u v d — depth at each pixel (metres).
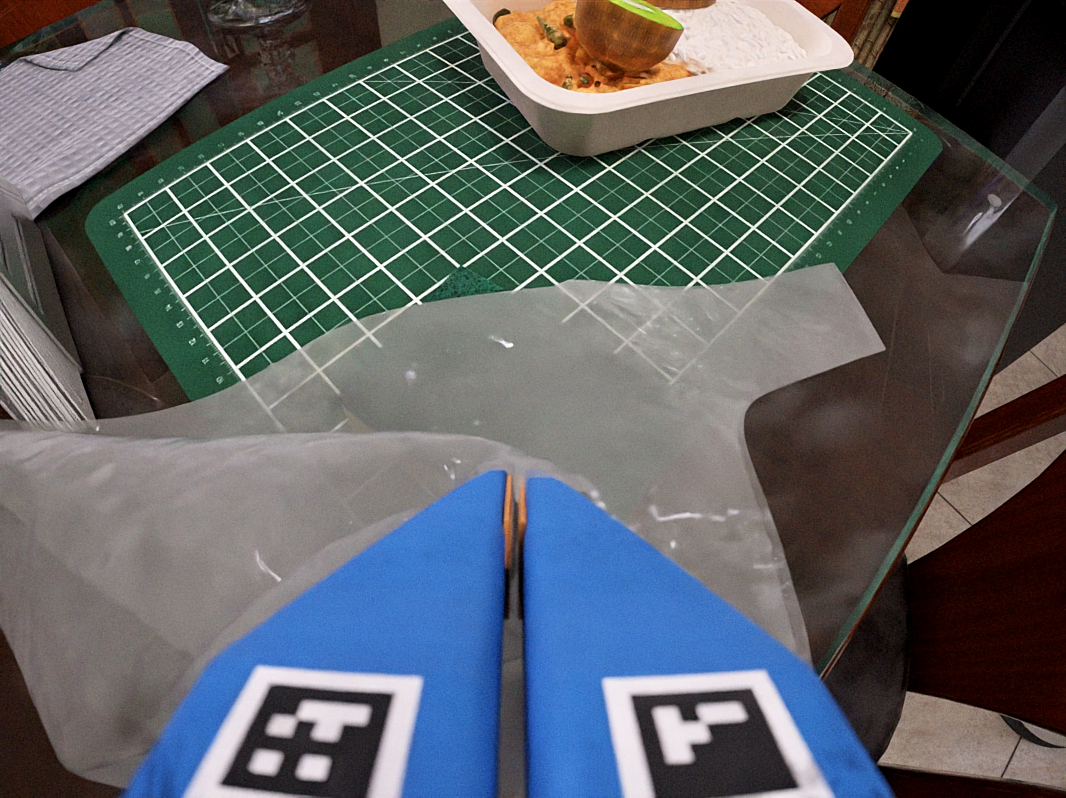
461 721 0.052
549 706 0.055
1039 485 0.386
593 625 0.067
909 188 0.303
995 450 0.435
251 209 0.258
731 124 0.313
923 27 0.609
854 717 0.434
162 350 0.220
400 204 0.264
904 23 0.610
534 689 0.059
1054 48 0.519
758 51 0.291
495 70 0.297
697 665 0.059
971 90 0.662
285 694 0.052
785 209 0.282
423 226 0.259
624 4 0.242
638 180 0.283
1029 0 0.538
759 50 0.296
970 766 0.820
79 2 0.508
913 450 0.236
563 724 0.052
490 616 0.071
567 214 0.268
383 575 0.077
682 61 0.288
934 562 0.493
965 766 0.820
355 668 0.057
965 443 0.455
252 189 0.264
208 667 0.056
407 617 0.067
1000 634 0.393
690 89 0.247
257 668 0.055
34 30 0.479
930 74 0.667
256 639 0.060
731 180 0.289
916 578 0.515
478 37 0.257
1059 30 0.509
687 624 0.067
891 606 0.483
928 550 1.011
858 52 1.394
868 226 0.283
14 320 0.174
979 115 0.655
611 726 0.051
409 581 0.076
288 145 0.281
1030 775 0.810
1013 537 0.406
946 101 0.692
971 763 0.822
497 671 0.066
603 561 0.084
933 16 0.593
